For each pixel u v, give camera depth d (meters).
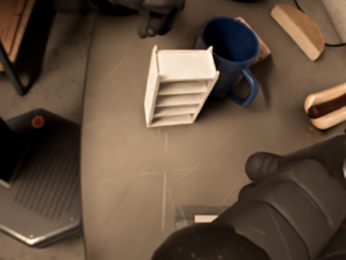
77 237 0.912
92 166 0.289
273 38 0.516
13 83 0.955
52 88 1.142
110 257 0.251
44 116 0.852
